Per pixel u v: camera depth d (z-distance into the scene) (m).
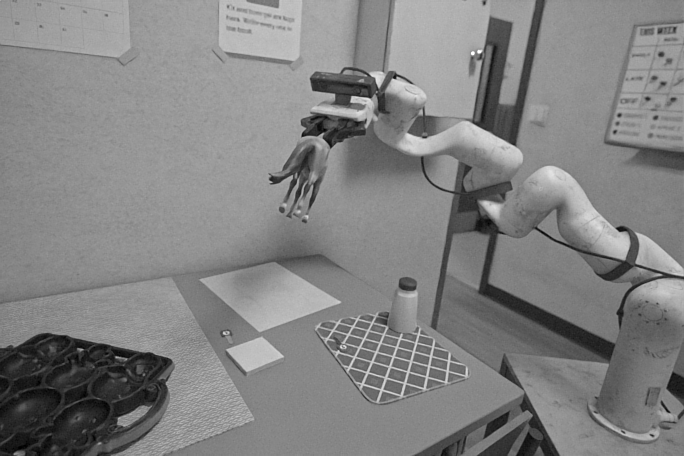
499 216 0.893
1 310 0.789
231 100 0.974
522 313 2.501
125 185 0.897
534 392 0.882
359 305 0.945
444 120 1.387
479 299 2.674
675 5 1.758
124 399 0.560
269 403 0.618
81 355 0.639
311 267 1.135
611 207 2.039
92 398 0.554
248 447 0.536
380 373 0.704
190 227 1.005
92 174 0.856
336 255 1.289
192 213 0.998
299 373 0.692
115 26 0.805
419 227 1.466
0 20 0.710
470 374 0.721
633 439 0.761
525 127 2.394
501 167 0.876
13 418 0.535
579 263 2.193
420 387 0.676
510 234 0.885
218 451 0.526
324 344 0.781
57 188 0.828
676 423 0.821
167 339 0.747
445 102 1.158
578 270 2.201
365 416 0.608
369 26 1.061
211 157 0.986
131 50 0.831
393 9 0.981
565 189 0.809
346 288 1.025
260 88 1.005
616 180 2.010
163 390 0.584
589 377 0.950
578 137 2.146
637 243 0.781
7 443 0.478
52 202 0.830
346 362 0.726
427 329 0.866
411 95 0.839
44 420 0.512
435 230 1.520
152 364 0.650
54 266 0.864
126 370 0.629
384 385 0.674
